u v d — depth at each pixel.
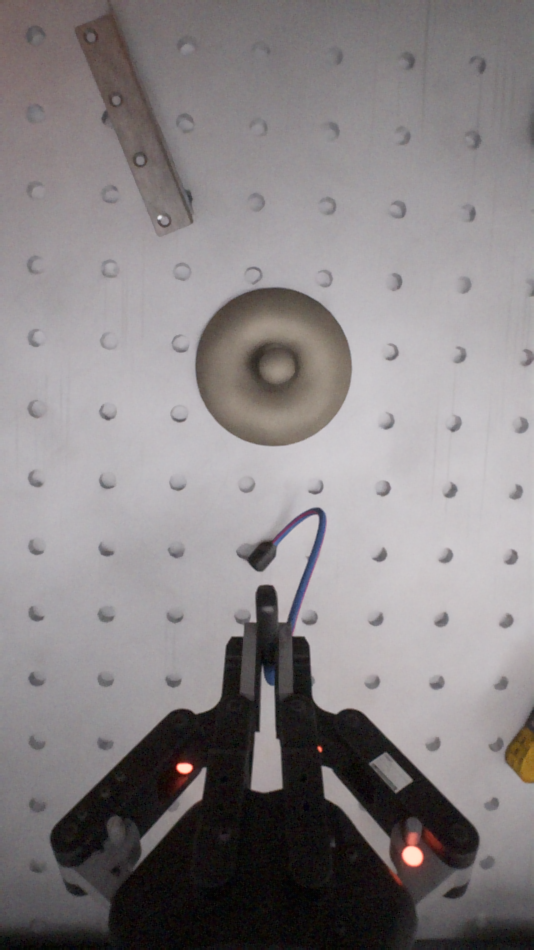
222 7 0.477
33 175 0.482
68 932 0.549
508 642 0.543
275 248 0.498
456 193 0.501
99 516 0.512
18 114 0.477
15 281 0.490
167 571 0.520
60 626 0.520
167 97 0.482
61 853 0.201
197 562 0.521
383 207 0.499
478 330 0.513
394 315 0.508
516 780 0.557
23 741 0.529
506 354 0.516
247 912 0.188
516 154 0.500
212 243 0.495
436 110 0.493
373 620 0.547
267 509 0.519
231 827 0.201
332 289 0.503
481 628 0.540
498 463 0.526
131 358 0.501
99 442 0.506
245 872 0.196
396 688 0.542
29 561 0.513
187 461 0.511
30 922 0.546
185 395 0.506
